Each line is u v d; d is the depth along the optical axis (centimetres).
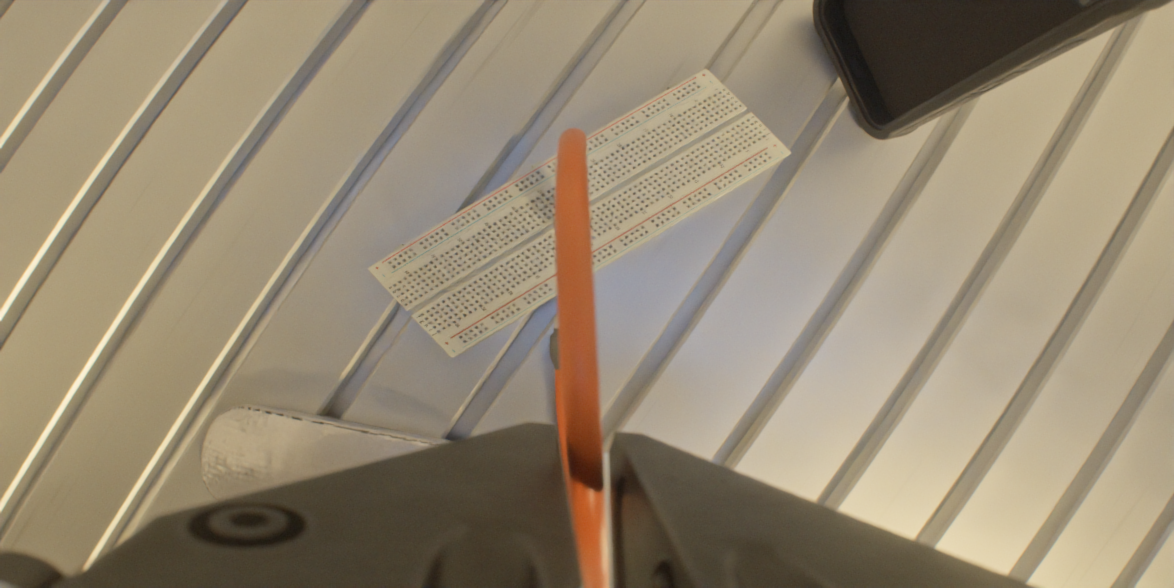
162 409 26.6
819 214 27.4
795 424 27.1
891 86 25.7
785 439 27.1
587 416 8.4
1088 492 27.3
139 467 26.5
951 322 28.2
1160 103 27.9
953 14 20.3
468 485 6.4
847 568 5.4
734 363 27.1
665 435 27.0
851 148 27.5
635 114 26.5
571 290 8.6
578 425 8.5
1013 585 5.3
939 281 27.4
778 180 28.6
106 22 27.8
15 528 26.2
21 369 26.5
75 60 27.6
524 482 6.7
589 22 27.4
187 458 26.5
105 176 27.4
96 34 27.7
